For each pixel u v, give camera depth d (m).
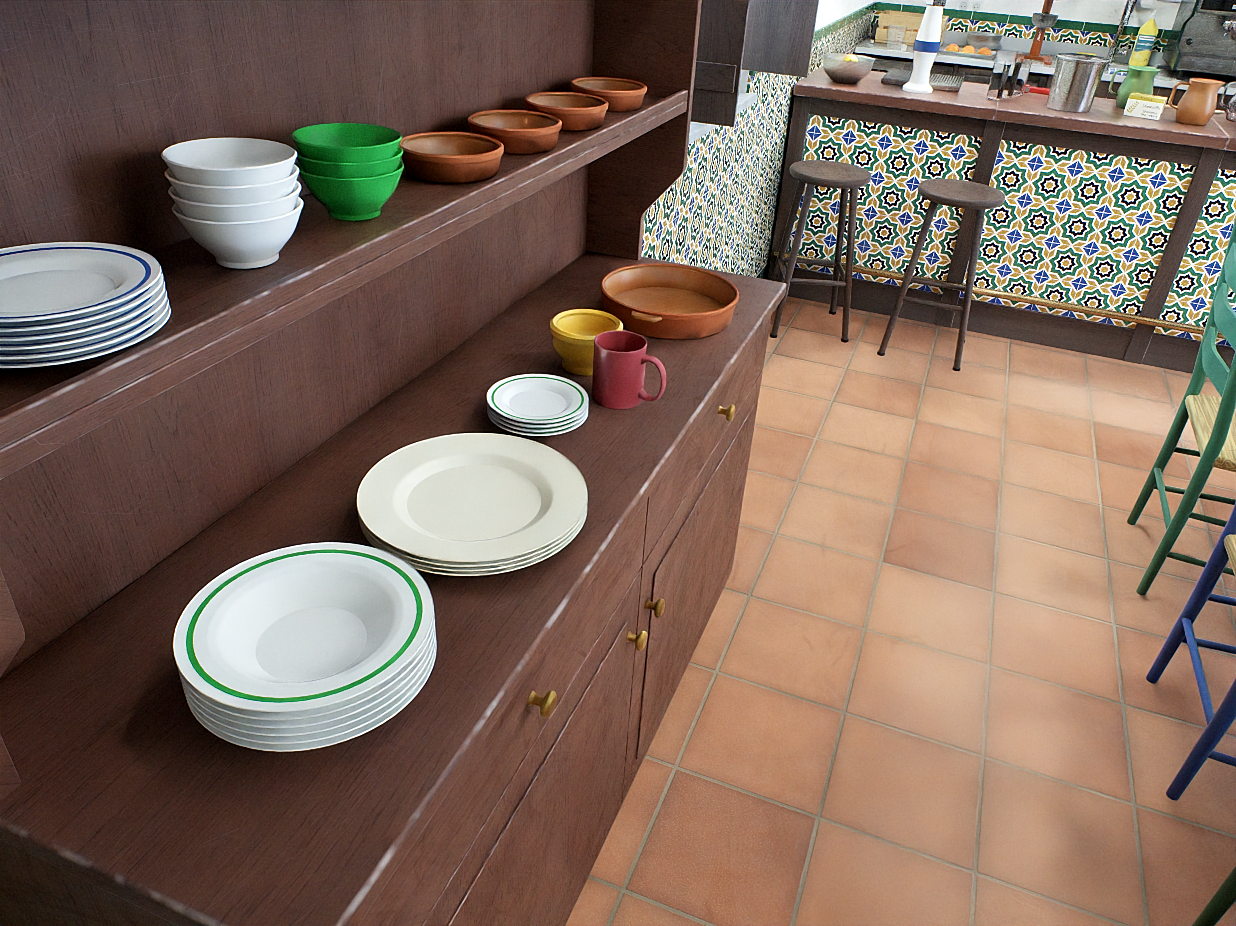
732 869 1.699
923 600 2.398
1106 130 3.389
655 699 1.737
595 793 1.451
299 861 0.731
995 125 3.556
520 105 1.574
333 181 0.985
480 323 1.629
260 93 1.009
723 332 1.676
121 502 0.964
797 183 3.940
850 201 3.553
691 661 2.156
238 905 0.697
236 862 0.727
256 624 0.872
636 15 1.736
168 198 0.927
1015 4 5.147
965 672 2.178
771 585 2.414
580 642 1.179
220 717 0.780
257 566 0.908
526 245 1.728
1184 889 1.718
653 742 1.943
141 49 0.857
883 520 2.702
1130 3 4.735
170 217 0.935
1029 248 3.738
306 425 1.229
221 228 0.843
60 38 0.781
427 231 1.019
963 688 2.133
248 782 0.791
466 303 1.563
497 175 1.238
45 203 0.804
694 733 1.971
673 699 2.051
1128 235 3.583
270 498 1.151
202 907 0.694
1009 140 3.567
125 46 0.840
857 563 2.517
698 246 2.985
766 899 1.652
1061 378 3.619
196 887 0.707
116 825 0.749
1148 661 2.248
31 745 0.811
